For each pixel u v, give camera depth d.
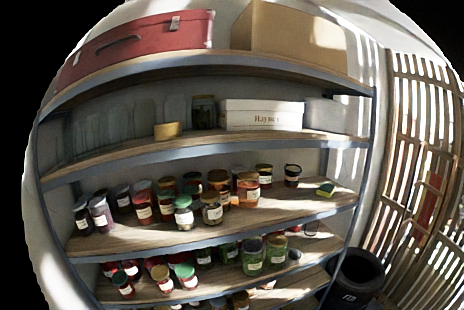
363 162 1.290
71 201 0.532
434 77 0.613
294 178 0.901
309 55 0.478
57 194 0.405
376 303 1.582
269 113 0.580
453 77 0.340
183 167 0.807
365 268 1.480
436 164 0.919
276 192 0.882
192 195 0.686
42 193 0.272
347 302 1.169
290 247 0.981
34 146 0.170
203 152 0.479
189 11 0.277
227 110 0.530
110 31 0.190
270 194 0.861
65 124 0.412
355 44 0.827
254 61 0.417
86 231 0.477
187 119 0.725
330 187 0.869
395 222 1.399
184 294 0.674
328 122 0.675
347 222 1.512
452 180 0.698
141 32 0.255
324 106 0.651
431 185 0.920
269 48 0.432
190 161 0.810
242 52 0.398
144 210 0.574
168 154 0.442
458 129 0.566
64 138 0.429
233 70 0.582
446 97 0.589
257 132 0.532
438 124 0.786
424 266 1.043
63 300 0.251
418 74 0.751
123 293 0.559
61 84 0.173
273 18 0.379
